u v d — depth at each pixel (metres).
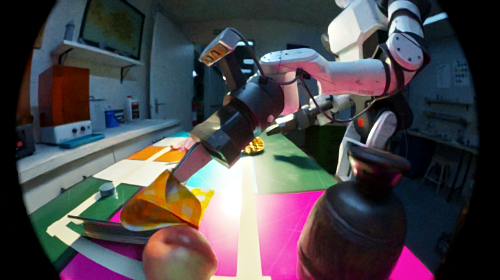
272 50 2.352
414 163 1.622
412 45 0.155
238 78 0.240
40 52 0.314
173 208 0.233
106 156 0.524
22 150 0.180
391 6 0.203
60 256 0.085
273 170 0.480
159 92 1.565
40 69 0.349
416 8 0.155
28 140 0.209
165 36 1.501
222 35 0.180
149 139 0.885
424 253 0.531
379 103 0.528
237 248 0.196
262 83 0.231
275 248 0.195
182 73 2.098
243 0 1.722
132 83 1.324
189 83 2.388
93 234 0.156
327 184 0.378
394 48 0.171
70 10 0.413
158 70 1.490
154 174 0.417
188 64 2.271
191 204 0.222
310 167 0.497
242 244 0.204
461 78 0.875
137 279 0.117
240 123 0.214
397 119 0.426
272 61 0.254
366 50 0.362
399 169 0.086
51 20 0.305
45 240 0.088
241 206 0.301
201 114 8.325
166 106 1.744
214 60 0.235
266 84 0.230
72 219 0.128
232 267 0.163
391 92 0.218
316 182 0.393
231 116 0.212
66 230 0.134
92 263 0.109
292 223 0.247
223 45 0.187
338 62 0.244
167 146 0.722
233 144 0.192
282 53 0.272
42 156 0.240
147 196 0.235
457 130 1.061
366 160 0.104
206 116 4.725
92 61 0.769
